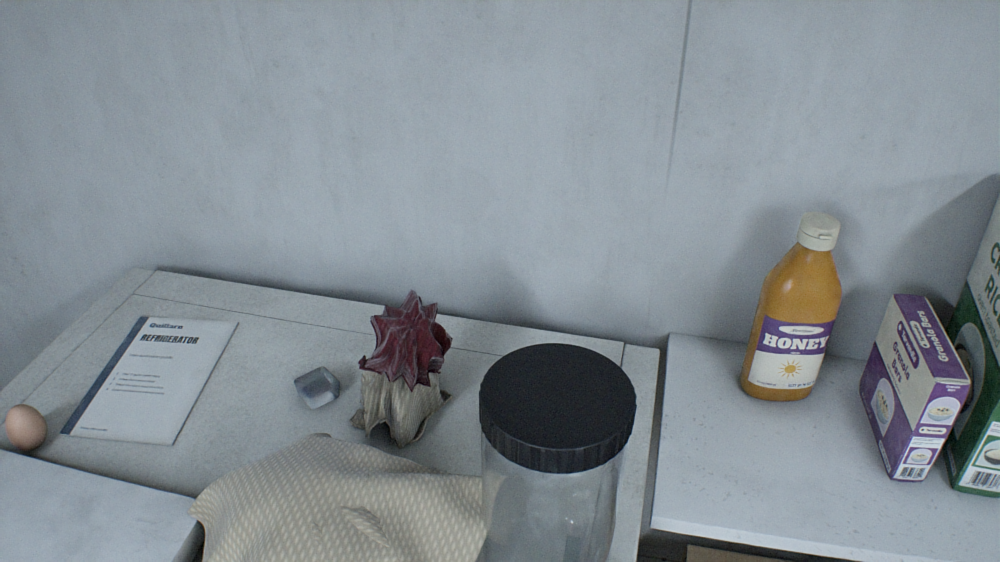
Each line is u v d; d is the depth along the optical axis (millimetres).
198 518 642
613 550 665
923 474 727
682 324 938
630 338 970
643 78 776
